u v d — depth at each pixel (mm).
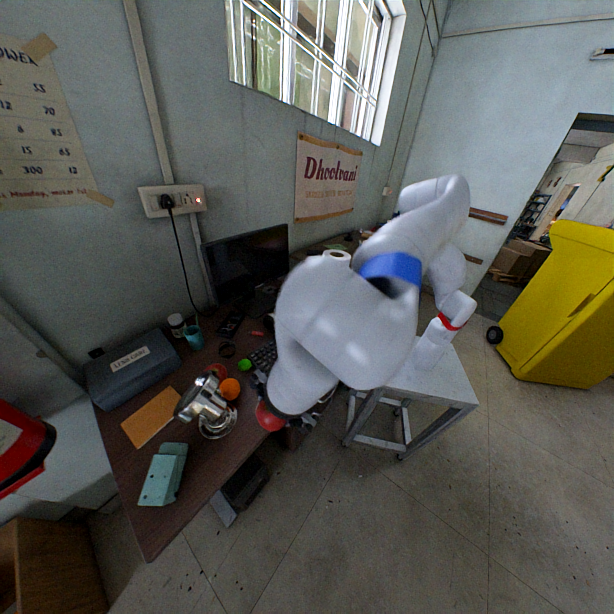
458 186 246
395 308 122
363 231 1660
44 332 433
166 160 500
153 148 471
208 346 662
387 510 834
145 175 484
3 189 304
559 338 1253
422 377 687
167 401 485
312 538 741
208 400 374
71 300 458
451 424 706
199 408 361
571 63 1150
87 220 426
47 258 393
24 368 377
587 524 775
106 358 497
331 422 1174
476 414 1263
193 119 511
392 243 162
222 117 568
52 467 486
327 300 118
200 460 395
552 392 1441
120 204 467
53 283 417
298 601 594
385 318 114
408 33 1128
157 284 633
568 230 1271
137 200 494
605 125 1250
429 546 733
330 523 786
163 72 414
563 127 1318
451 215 222
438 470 981
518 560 689
